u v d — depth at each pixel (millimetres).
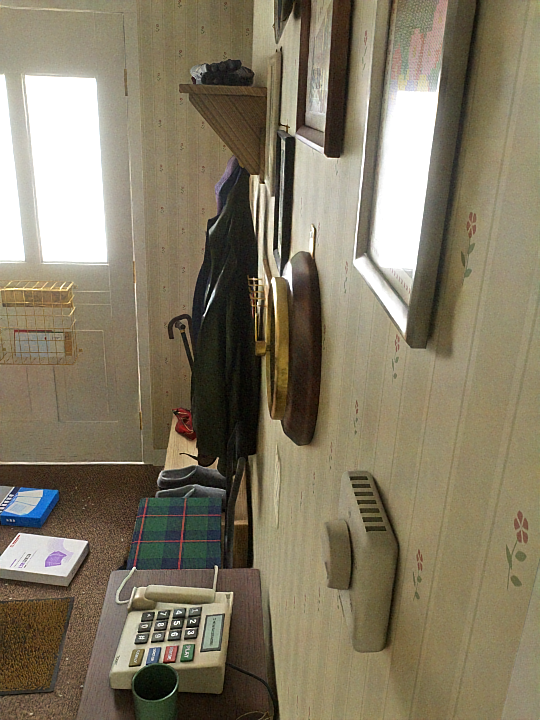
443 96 276
